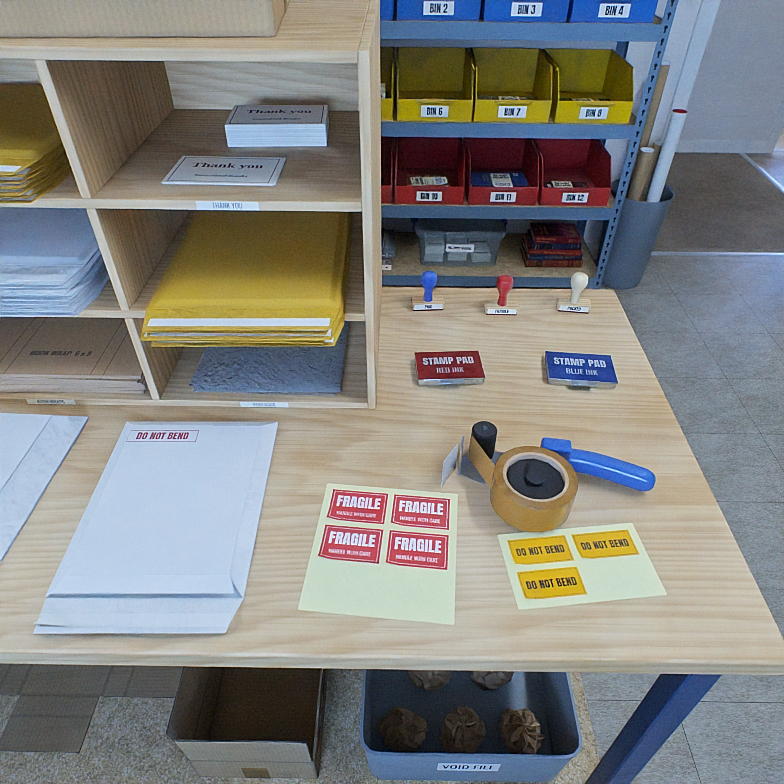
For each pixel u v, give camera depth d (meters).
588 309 1.142
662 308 2.718
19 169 0.697
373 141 0.741
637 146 2.262
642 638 0.672
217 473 0.826
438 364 1.008
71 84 0.676
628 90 2.221
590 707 1.437
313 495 0.819
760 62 3.810
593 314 1.150
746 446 2.081
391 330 1.106
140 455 0.850
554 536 0.771
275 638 0.669
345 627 0.679
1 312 0.824
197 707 1.129
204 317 0.777
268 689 1.264
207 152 0.841
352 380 0.981
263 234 0.938
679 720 0.838
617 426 0.923
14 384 0.940
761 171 3.922
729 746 1.376
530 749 1.142
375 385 0.928
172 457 0.848
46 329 1.018
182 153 0.837
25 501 0.792
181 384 0.970
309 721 1.218
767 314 2.689
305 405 0.945
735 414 2.201
